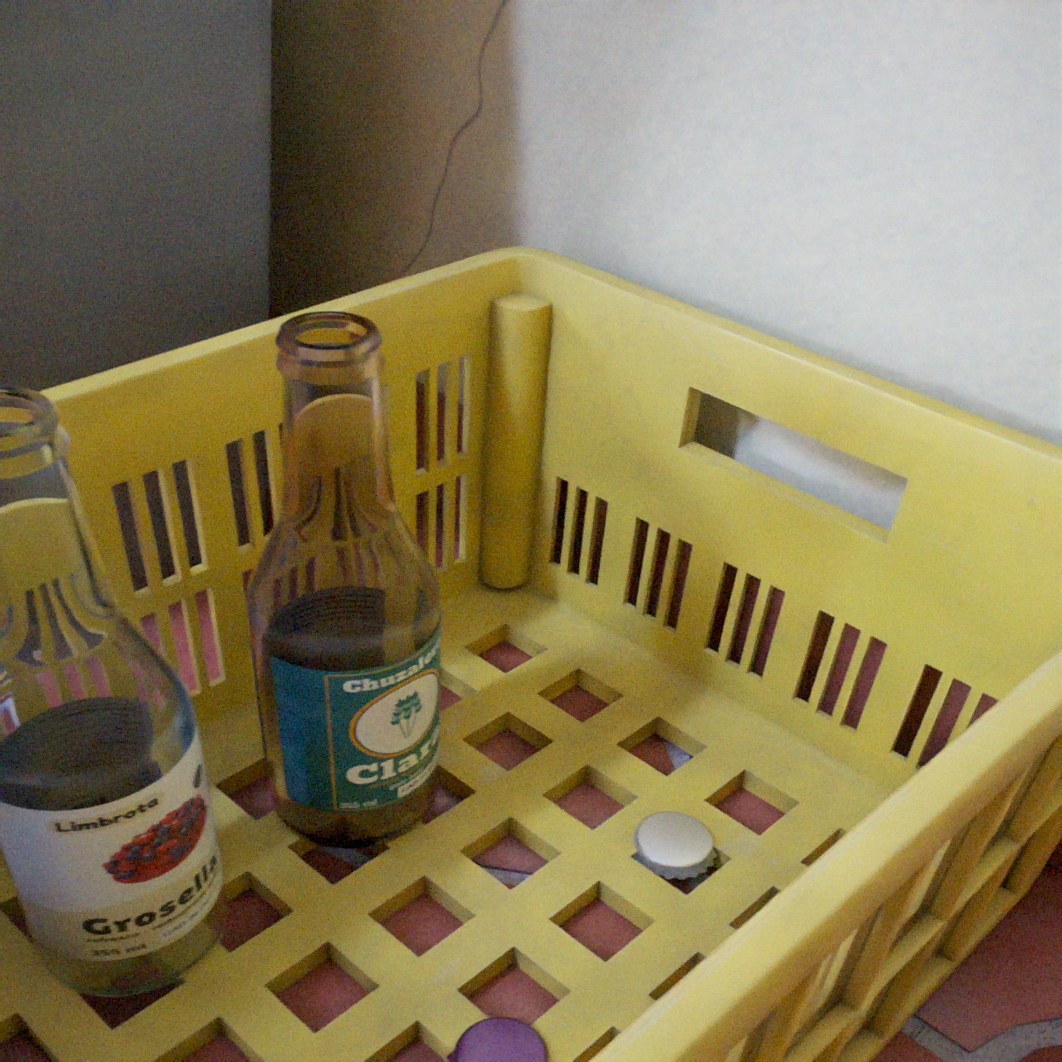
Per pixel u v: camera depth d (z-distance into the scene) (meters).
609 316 0.476
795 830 0.482
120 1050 0.395
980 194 0.386
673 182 0.463
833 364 0.424
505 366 0.506
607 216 0.493
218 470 0.439
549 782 0.496
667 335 0.460
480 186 0.533
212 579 0.467
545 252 0.491
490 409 0.526
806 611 0.481
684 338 0.455
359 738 0.417
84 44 0.413
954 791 0.264
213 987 0.414
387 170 0.569
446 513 0.550
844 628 0.473
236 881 0.452
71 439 0.389
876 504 0.471
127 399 0.395
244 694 0.518
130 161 0.450
